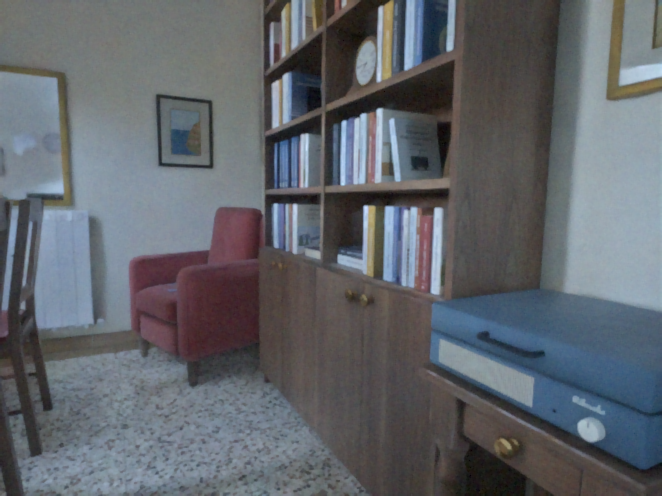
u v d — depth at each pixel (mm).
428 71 987
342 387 1355
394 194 1572
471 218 935
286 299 1767
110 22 2490
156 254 2483
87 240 2472
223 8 2766
